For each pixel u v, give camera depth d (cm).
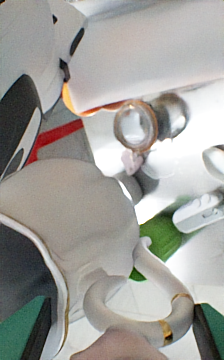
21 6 17.8
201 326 9.6
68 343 243.7
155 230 53.8
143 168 58.3
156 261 13.5
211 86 46.6
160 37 39.5
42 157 197.9
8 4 17.0
